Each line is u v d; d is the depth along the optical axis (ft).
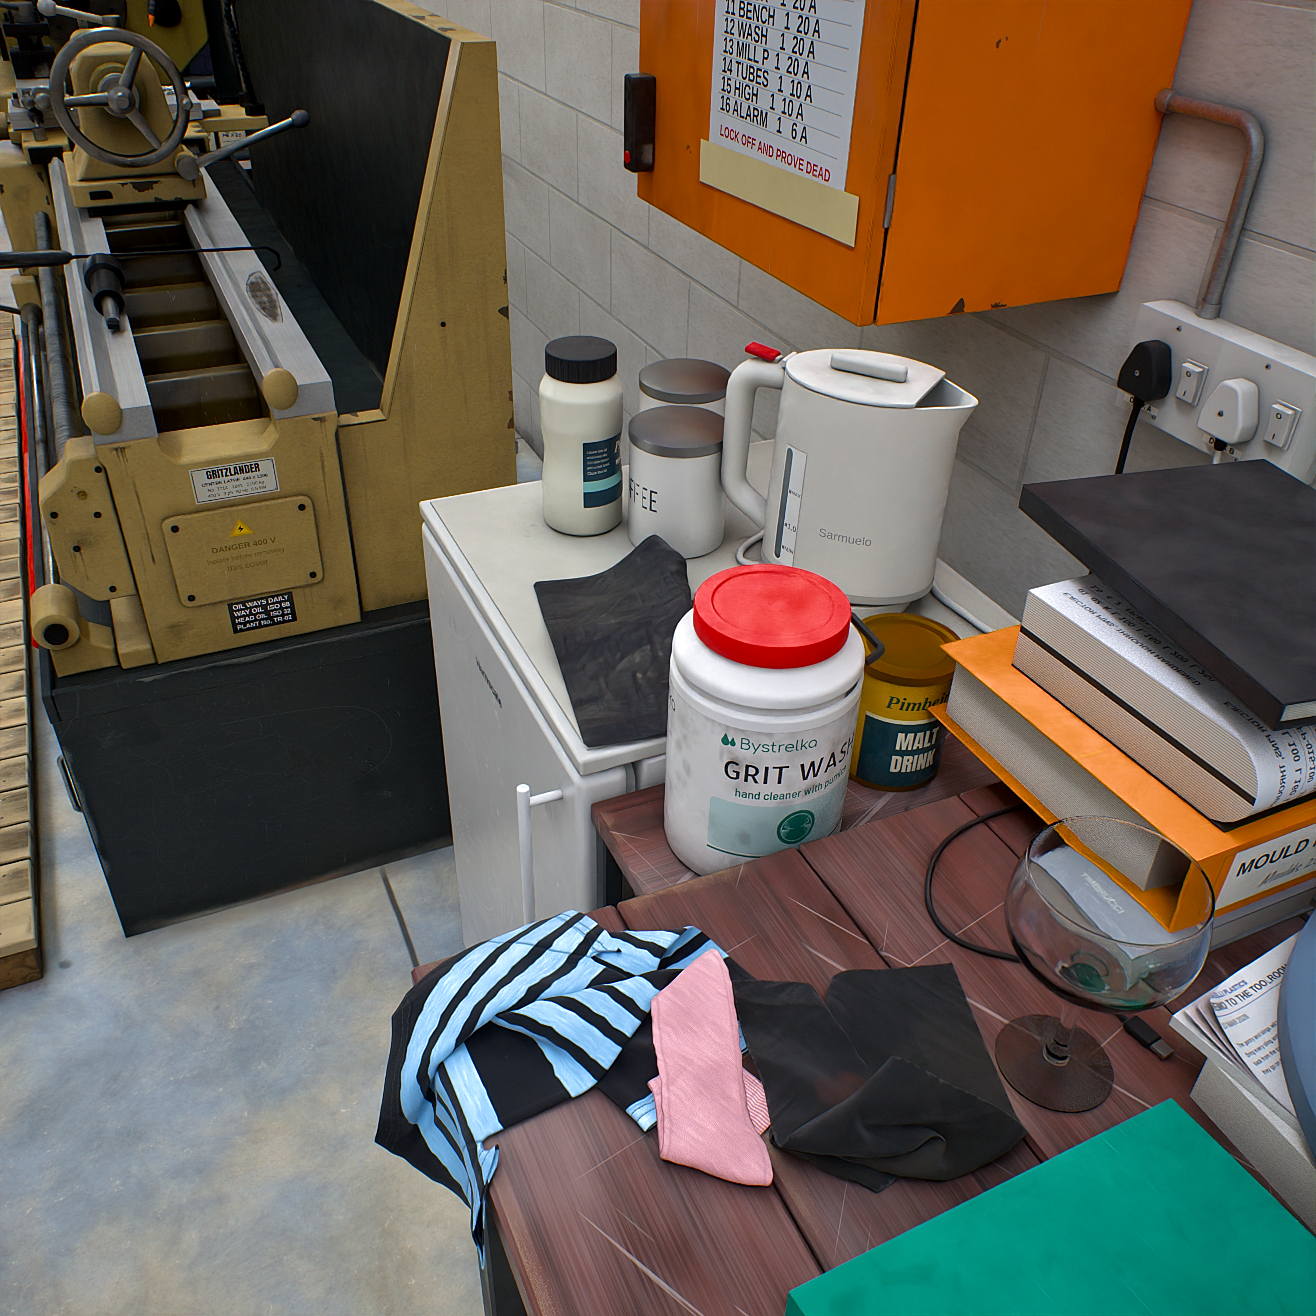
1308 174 3.604
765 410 7.057
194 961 6.249
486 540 4.455
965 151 3.773
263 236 11.792
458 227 5.320
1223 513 3.070
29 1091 5.588
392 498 5.906
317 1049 5.818
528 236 10.238
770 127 4.190
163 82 11.671
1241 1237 2.069
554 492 4.414
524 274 10.561
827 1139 2.248
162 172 7.506
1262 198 3.763
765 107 4.190
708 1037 2.491
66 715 5.514
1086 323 4.564
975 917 2.860
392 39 6.340
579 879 3.720
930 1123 2.338
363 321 8.852
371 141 7.314
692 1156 2.272
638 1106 2.382
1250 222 3.821
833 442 3.709
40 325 9.572
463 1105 2.393
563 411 4.200
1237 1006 2.444
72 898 6.594
